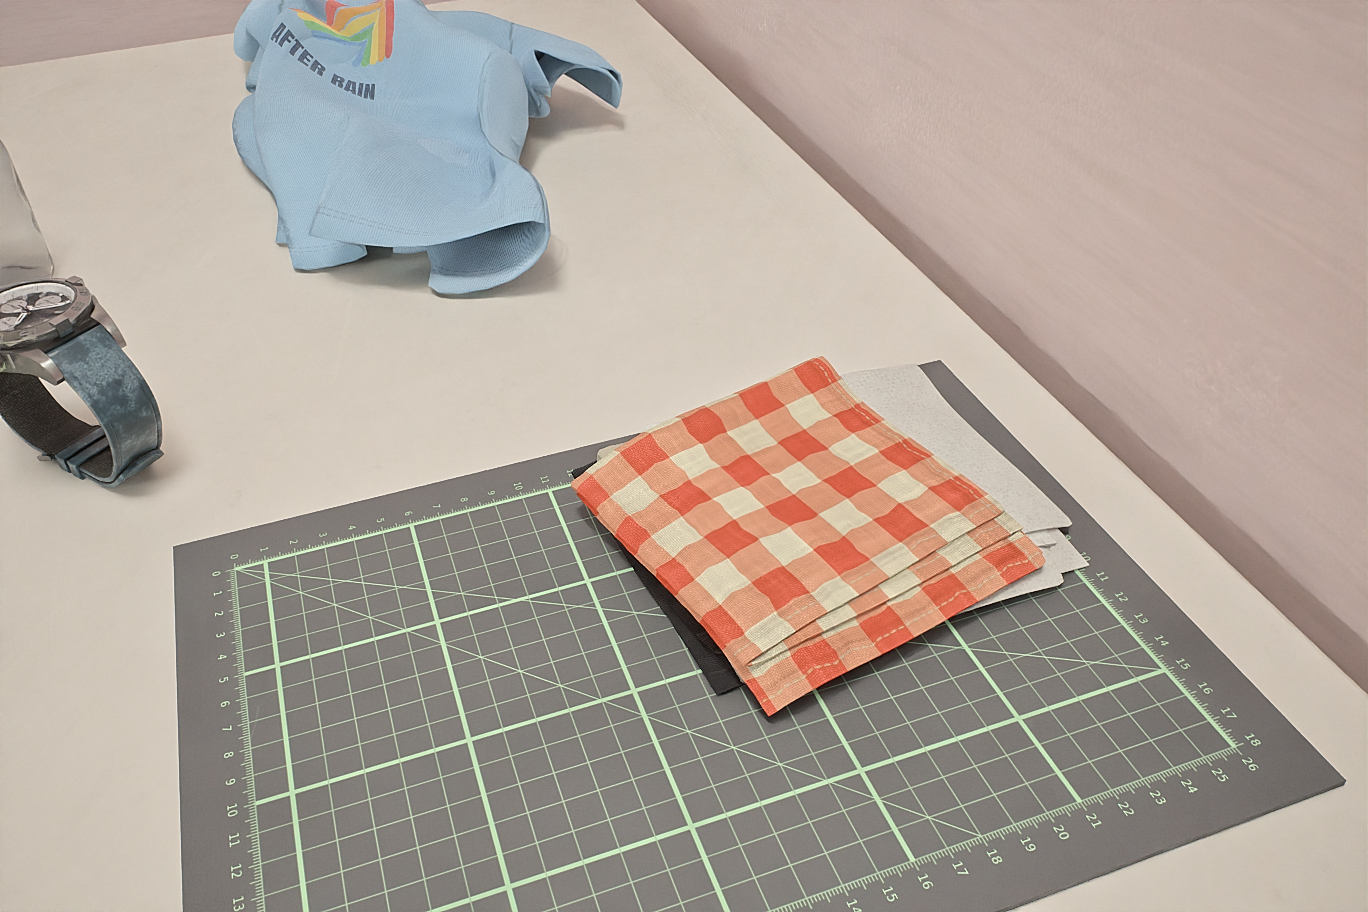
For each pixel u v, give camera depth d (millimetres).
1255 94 362
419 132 651
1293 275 365
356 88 681
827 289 535
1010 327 527
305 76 661
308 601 388
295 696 357
